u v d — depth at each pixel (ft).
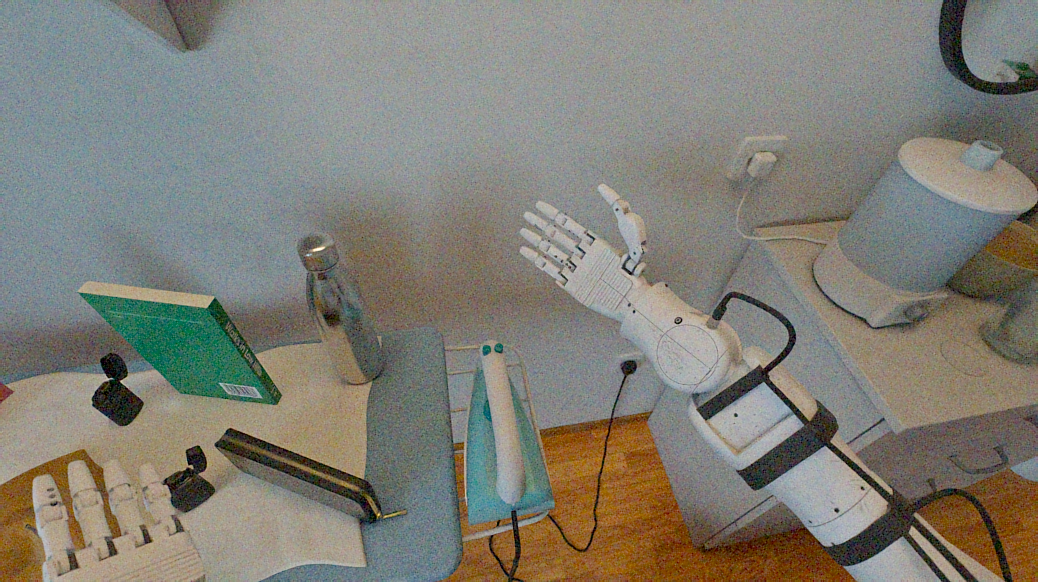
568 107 2.254
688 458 4.532
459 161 2.359
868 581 1.292
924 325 2.694
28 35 1.627
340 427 2.152
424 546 1.865
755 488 1.419
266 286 2.733
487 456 1.933
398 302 3.073
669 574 4.442
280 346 2.409
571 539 4.571
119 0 1.378
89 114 1.854
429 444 2.137
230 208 2.298
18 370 2.841
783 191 3.014
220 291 2.690
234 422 2.127
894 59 2.424
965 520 5.009
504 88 2.118
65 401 2.127
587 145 2.442
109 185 2.088
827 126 2.675
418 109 2.111
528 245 2.916
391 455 2.090
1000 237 2.932
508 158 2.404
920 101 2.674
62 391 2.155
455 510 1.969
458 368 3.838
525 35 1.962
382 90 2.015
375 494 1.821
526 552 4.465
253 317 2.905
